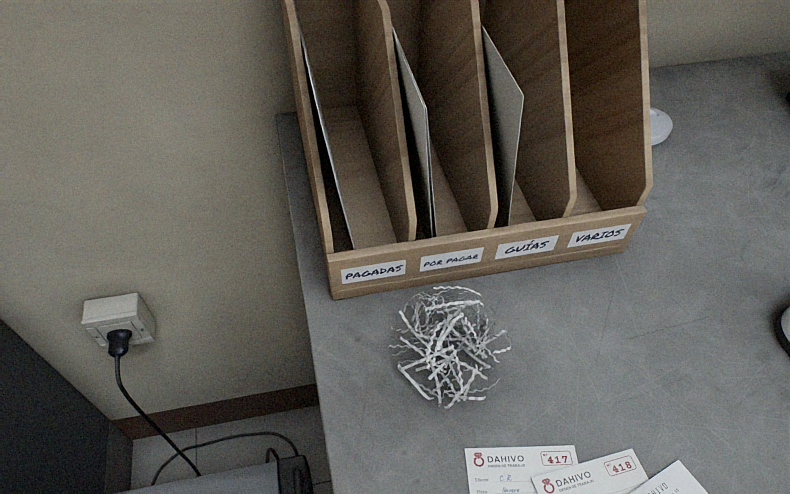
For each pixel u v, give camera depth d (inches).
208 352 36.30
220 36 19.42
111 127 21.45
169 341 34.32
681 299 17.14
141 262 28.00
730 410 15.02
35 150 21.60
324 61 20.09
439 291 17.27
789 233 18.75
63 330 31.25
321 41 19.44
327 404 15.05
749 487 13.82
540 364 15.80
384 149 17.19
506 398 15.19
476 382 15.46
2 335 29.01
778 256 18.16
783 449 14.39
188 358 36.40
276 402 44.58
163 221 26.02
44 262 26.62
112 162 22.77
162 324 32.71
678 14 22.51
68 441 34.11
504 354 15.98
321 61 20.06
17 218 24.13
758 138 21.61
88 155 22.27
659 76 23.96
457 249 16.18
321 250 18.20
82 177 23.07
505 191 16.06
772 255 18.18
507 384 15.43
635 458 14.18
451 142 18.20
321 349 16.04
